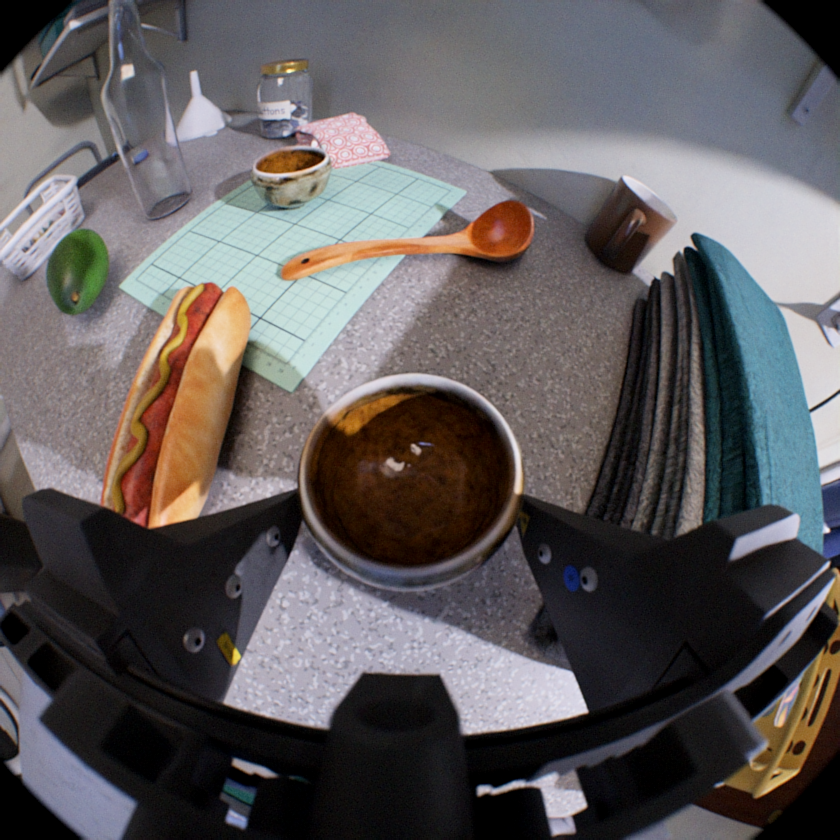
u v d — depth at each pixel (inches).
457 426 4.88
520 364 8.89
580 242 12.43
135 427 4.52
